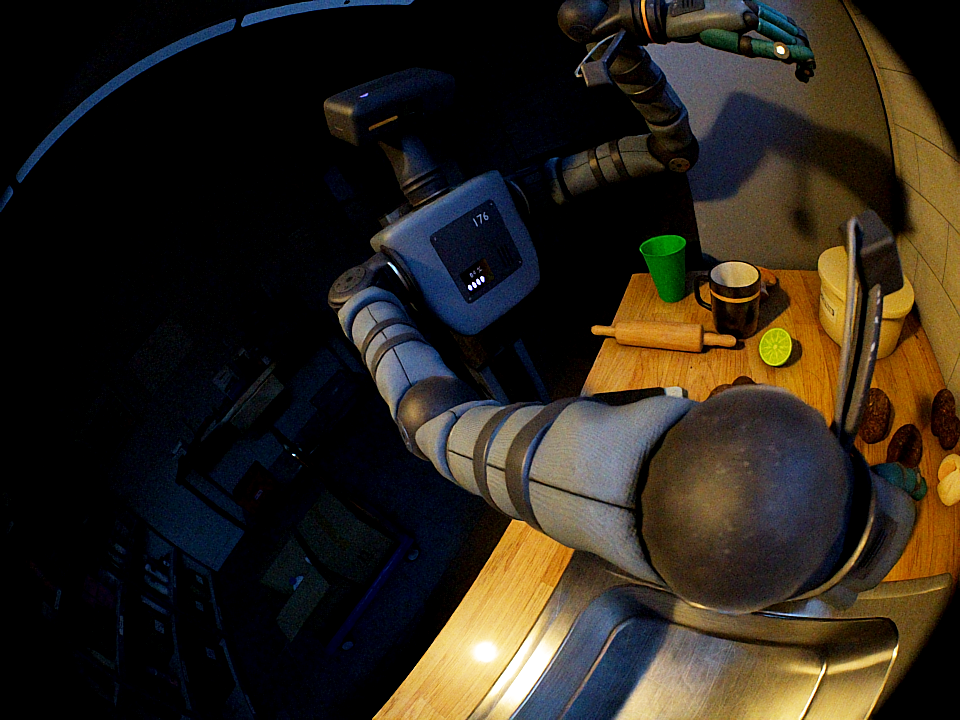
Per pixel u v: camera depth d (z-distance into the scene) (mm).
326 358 2818
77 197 468
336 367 2901
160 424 1654
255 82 1181
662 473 69
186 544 1708
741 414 57
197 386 1920
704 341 388
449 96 362
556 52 1656
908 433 111
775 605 150
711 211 458
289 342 2103
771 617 146
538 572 300
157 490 1575
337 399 2452
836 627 96
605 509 85
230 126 1466
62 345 852
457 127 2619
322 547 1116
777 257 426
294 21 820
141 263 1420
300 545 1163
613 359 486
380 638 1089
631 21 153
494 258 490
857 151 175
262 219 2195
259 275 2262
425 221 421
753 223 418
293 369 2580
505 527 1321
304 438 2434
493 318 528
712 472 54
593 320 2138
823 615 108
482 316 517
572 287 2608
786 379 297
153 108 597
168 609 917
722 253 500
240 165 1915
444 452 210
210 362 2002
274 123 1976
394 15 1305
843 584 62
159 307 1611
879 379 197
